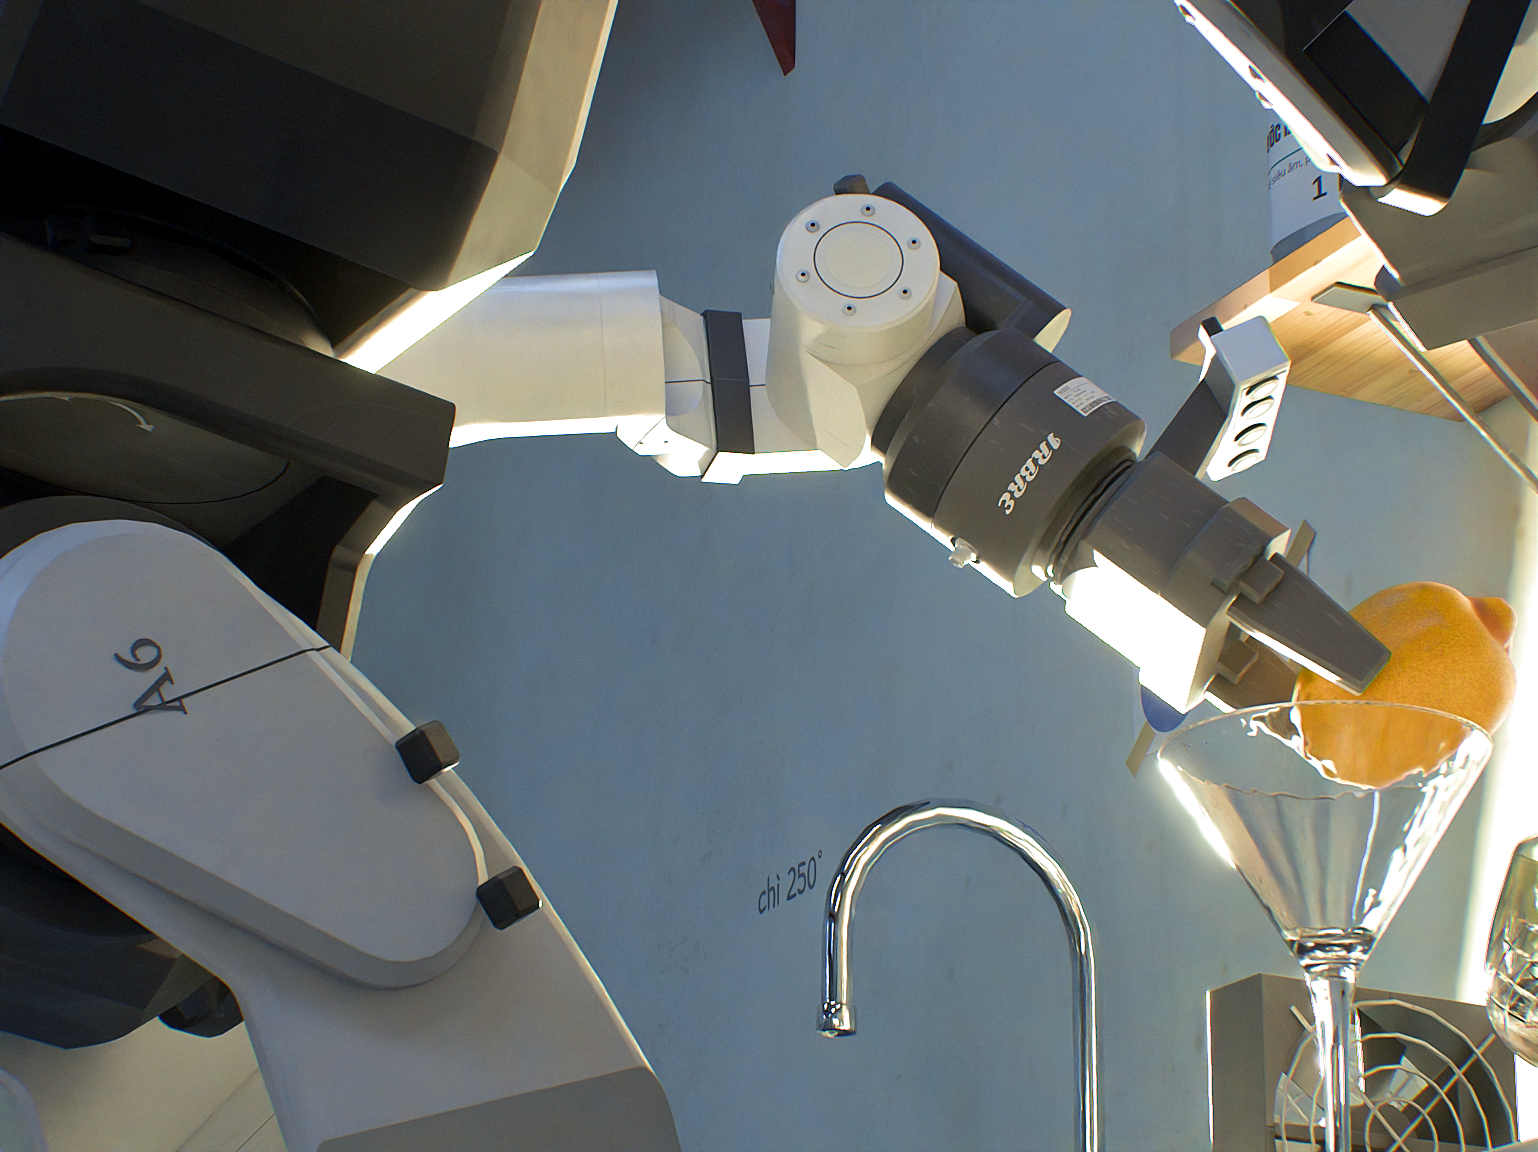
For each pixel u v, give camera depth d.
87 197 0.984
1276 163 2.140
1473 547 2.206
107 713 0.902
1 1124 3.650
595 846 3.278
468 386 1.554
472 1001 0.940
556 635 3.434
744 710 3.054
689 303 3.285
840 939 2.260
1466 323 1.253
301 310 1.004
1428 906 2.189
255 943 0.915
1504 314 1.242
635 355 1.558
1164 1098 2.407
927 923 2.723
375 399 0.989
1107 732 2.541
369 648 3.877
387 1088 0.922
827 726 2.916
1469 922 2.152
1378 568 2.289
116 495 1.065
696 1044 3.034
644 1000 3.137
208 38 0.953
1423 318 1.262
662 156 3.392
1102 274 2.647
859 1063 2.781
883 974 2.770
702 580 3.168
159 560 0.920
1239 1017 1.503
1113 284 2.631
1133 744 2.509
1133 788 2.500
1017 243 2.766
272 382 0.975
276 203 0.971
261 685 0.925
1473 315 1.249
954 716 2.737
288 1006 0.915
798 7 3.180
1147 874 2.468
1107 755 2.537
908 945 2.743
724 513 3.150
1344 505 2.332
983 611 2.723
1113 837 2.513
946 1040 2.671
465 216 0.991
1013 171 2.790
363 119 0.973
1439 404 2.205
